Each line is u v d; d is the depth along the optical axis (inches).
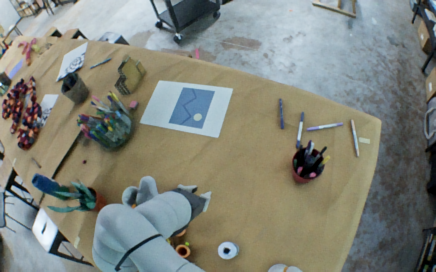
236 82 48.61
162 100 49.37
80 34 96.32
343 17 104.58
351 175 36.46
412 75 82.72
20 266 66.42
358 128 40.01
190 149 43.35
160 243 10.00
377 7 107.64
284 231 34.45
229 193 38.69
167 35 114.11
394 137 72.29
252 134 42.86
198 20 116.05
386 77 84.31
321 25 102.87
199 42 107.34
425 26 83.55
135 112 49.22
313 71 90.49
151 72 53.90
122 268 9.52
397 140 71.52
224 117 45.29
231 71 50.20
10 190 62.03
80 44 67.81
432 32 72.50
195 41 108.14
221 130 44.15
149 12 129.27
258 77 49.08
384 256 54.67
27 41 88.24
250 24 108.58
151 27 120.48
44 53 73.25
